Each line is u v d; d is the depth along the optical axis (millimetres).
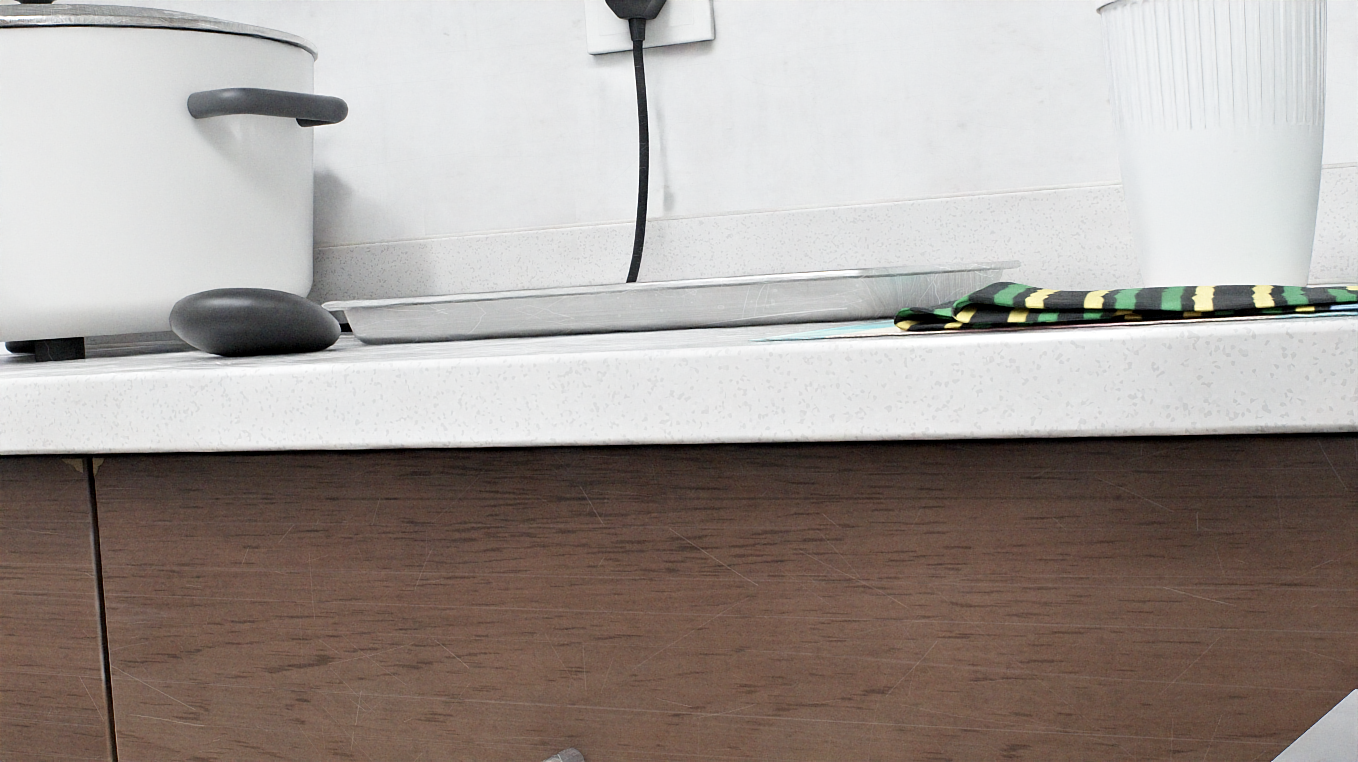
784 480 553
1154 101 688
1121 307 511
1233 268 685
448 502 609
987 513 525
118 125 910
